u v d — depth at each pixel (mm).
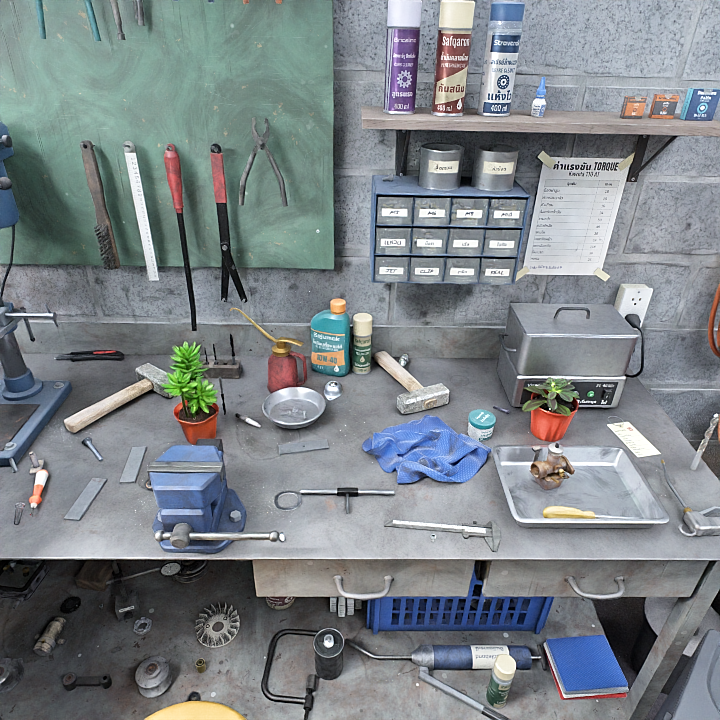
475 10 1151
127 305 1495
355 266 1446
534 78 1222
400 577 1088
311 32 1137
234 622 1603
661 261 1455
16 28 1126
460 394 1440
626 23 1168
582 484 1165
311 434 1289
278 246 1378
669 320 1545
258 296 1488
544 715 1416
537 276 1468
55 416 1324
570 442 1285
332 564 1065
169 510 932
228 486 1141
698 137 1291
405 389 1454
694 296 1508
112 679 1468
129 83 1182
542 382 1337
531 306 1395
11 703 1412
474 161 1227
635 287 1463
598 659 1495
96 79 1177
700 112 1156
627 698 1410
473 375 1519
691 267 1462
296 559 995
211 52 1154
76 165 1269
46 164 1267
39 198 1307
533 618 1575
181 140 1244
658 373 1640
